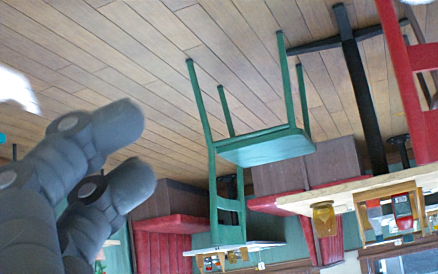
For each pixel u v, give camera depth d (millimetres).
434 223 3660
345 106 3029
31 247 122
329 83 2590
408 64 751
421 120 733
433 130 737
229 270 5136
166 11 1670
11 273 112
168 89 2371
